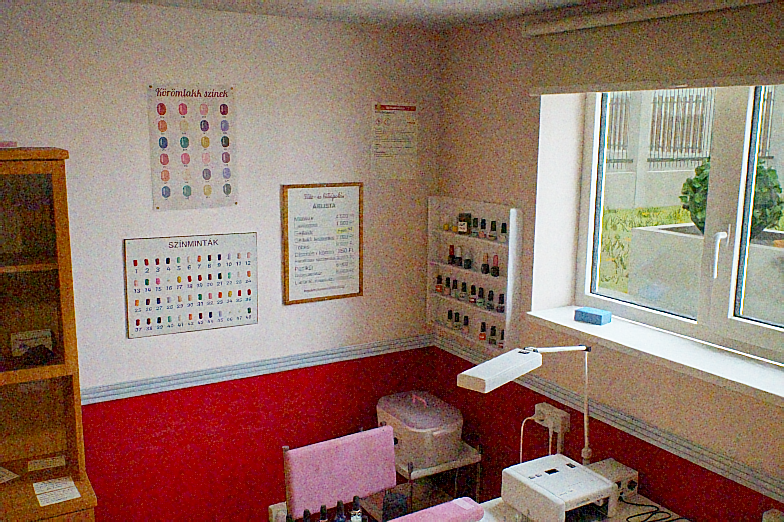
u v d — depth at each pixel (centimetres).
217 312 266.1
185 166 252.5
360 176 287.8
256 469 284.8
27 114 225.7
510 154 266.2
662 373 216.7
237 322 270.6
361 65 280.5
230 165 260.5
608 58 222.1
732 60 187.8
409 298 308.7
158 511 267.3
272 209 271.3
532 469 216.3
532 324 263.7
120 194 243.3
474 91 280.9
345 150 282.7
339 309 292.4
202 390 268.5
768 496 189.9
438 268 309.3
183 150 251.3
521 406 272.7
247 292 270.6
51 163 203.5
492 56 270.2
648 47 209.5
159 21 240.9
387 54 285.4
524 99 257.5
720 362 208.0
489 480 293.4
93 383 248.4
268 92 263.5
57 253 208.0
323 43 271.2
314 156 276.5
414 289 309.2
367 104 284.4
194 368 265.7
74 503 210.3
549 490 204.1
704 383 204.7
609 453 237.2
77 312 242.2
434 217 304.2
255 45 258.4
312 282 283.7
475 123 282.0
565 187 262.5
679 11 196.0
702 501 208.5
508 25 261.4
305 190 276.1
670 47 203.2
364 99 283.4
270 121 265.6
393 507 239.3
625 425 229.0
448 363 311.1
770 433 189.2
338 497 241.6
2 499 211.9
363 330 299.6
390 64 286.7
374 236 295.3
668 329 238.4
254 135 263.4
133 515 262.7
